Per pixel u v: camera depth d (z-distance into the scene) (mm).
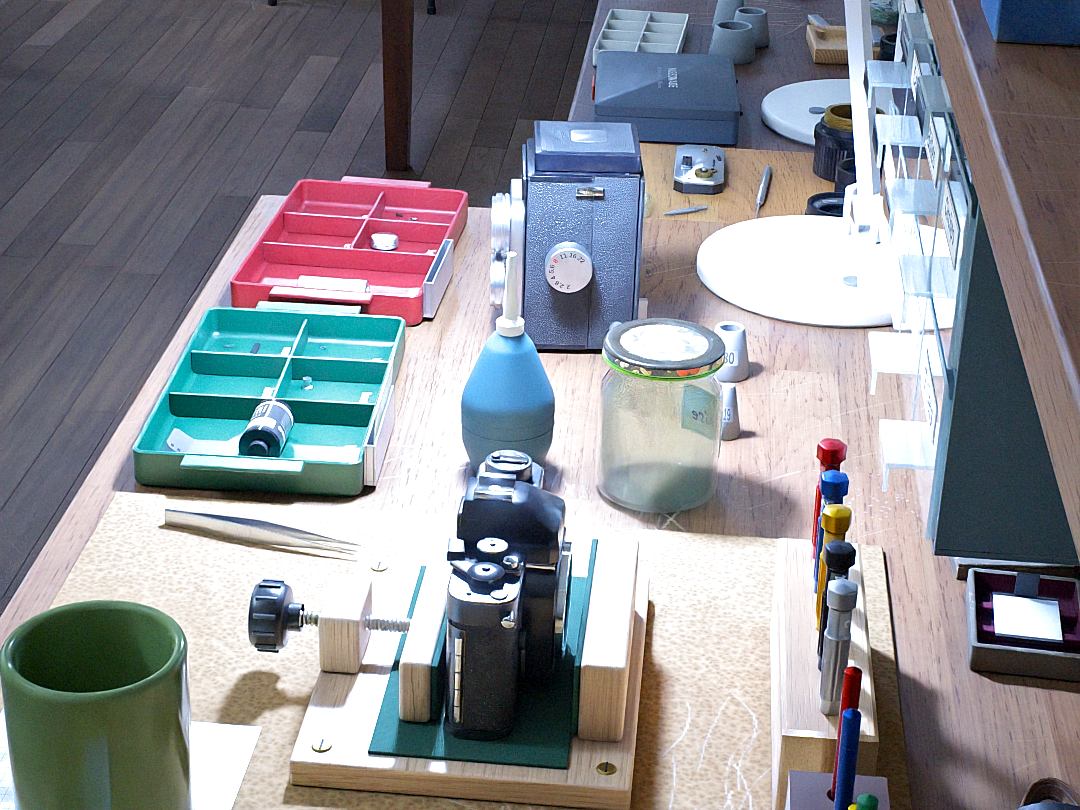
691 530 1186
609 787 937
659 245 1584
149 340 3281
